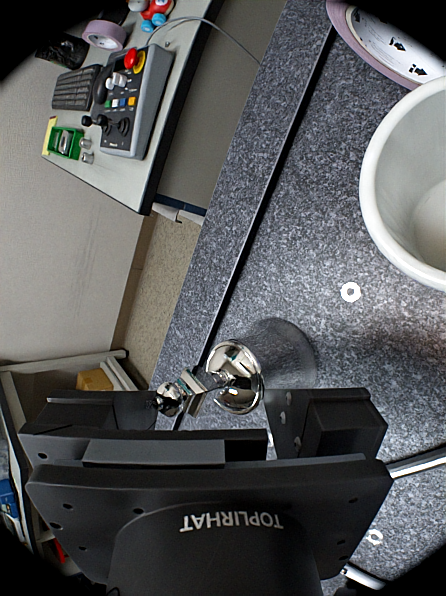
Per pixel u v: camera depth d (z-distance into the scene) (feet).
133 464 0.238
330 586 0.711
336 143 0.704
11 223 3.913
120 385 5.656
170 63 1.534
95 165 2.242
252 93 0.826
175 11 1.569
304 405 0.352
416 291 0.598
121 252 5.519
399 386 0.622
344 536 0.267
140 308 6.205
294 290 0.796
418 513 0.579
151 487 0.216
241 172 0.862
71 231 4.640
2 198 3.664
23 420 3.915
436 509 0.553
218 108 1.853
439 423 0.565
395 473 0.590
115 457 0.241
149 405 0.510
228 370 0.645
